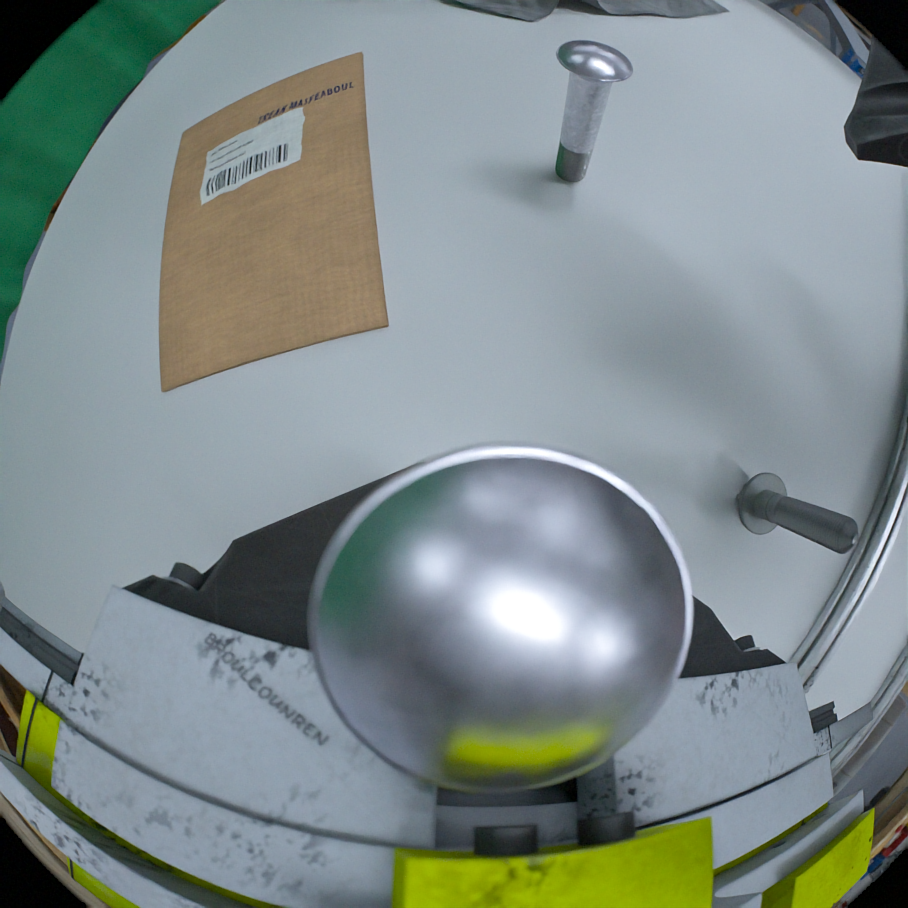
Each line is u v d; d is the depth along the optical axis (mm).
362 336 196
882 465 171
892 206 144
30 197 169
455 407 195
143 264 205
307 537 63
